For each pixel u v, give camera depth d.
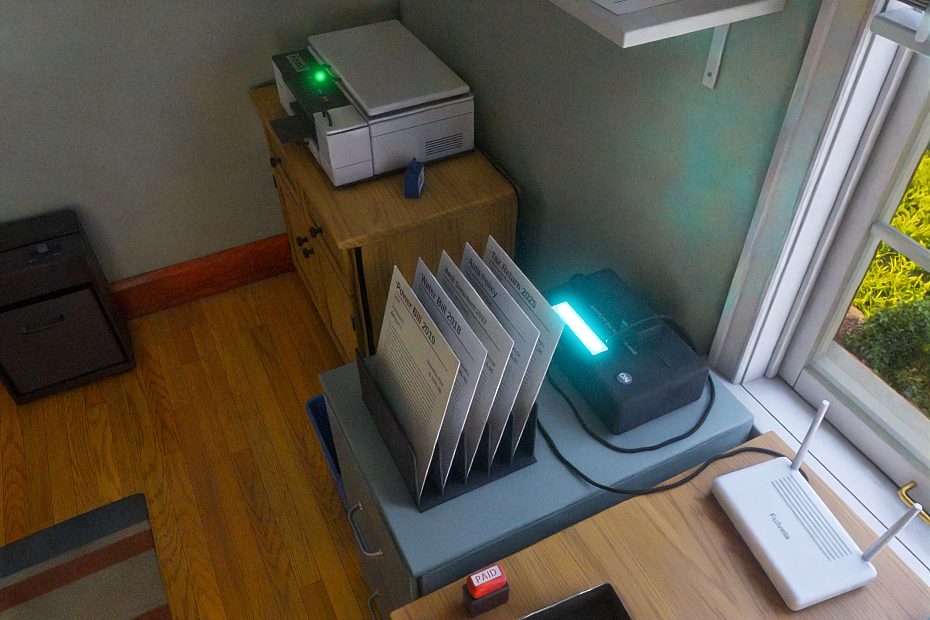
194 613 1.702
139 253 2.322
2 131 1.923
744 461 1.116
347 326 1.954
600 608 0.949
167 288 2.431
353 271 1.707
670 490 1.080
